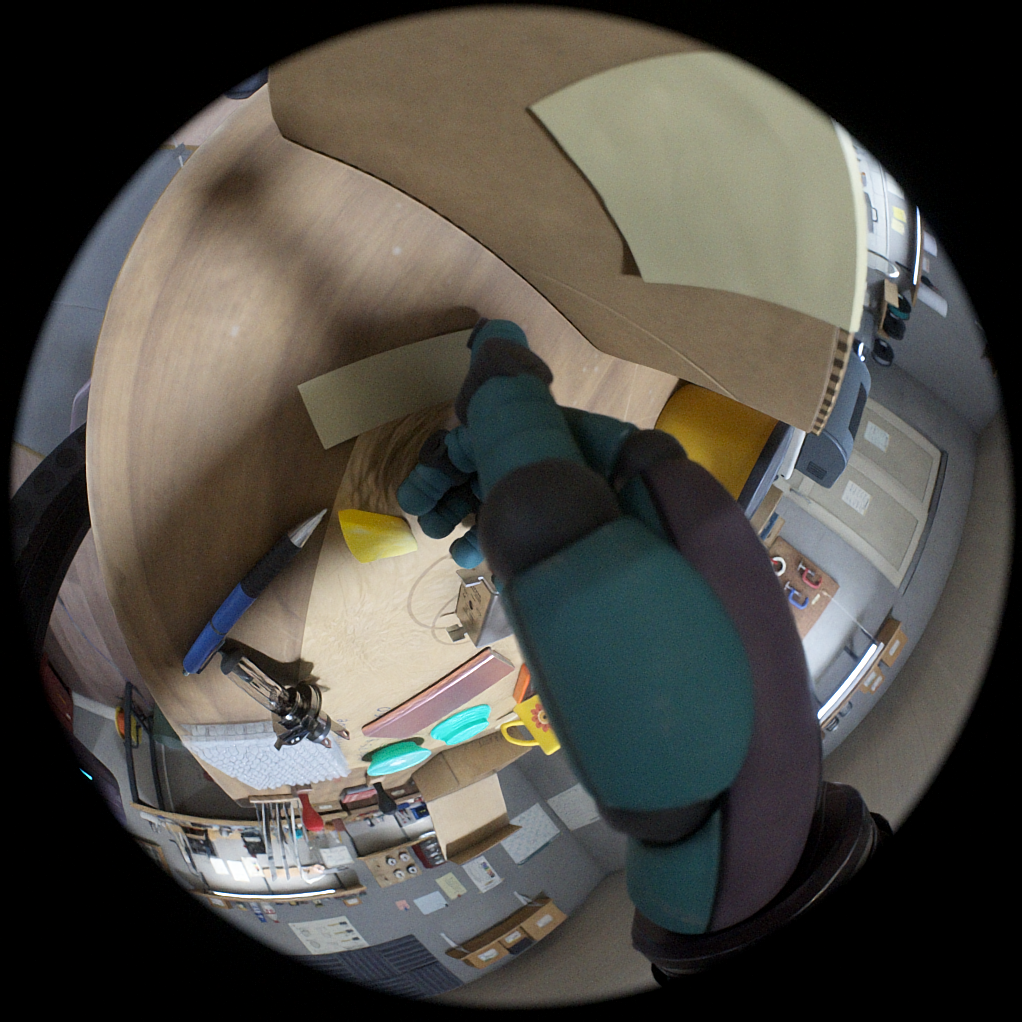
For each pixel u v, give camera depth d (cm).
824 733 74.5
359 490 10.4
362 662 15.8
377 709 20.1
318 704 11.6
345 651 14.5
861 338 77.0
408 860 94.6
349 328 7.3
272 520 8.8
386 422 9.6
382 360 8.4
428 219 6.3
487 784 48.6
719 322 5.2
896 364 71.9
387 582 13.6
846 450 16.8
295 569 10.4
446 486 9.6
